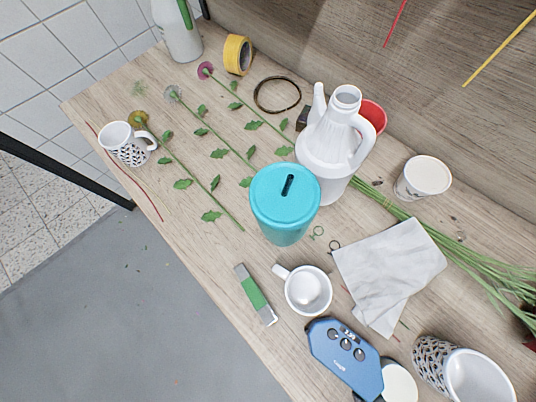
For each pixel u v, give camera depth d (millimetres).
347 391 412
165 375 1197
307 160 389
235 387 1157
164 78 742
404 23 408
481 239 492
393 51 451
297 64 670
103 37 841
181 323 1282
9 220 1599
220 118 663
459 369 408
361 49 496
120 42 886
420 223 479
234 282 494
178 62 766
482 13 337
